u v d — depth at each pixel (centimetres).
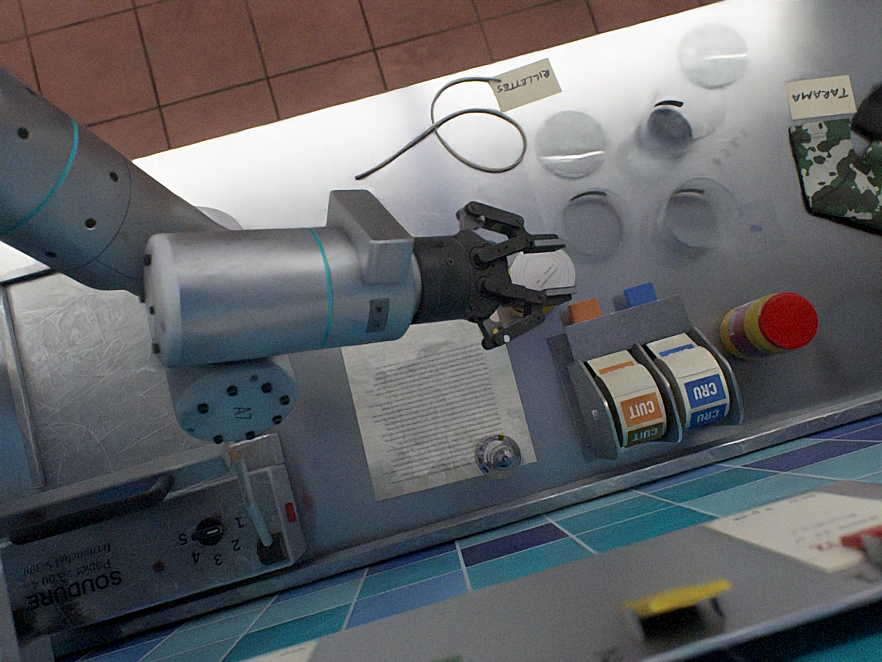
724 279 95.8
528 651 34.1
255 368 56.3
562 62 100.3
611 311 95.1
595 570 45.0
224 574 80.1
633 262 96.1
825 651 30.8
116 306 89.0
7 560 80.3
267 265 51.4
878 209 95.1
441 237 61.4
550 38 197.5
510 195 97.5
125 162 54.9
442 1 199.1
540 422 93.0
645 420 80.4
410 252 53.9
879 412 87.3
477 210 64.7
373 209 56.9
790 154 98.3
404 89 99.7
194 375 55.9
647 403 80.5
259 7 198.9
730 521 46.8
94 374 87.8
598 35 100.9
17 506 75.7
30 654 70.9
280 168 98.0
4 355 94.3
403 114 99.2
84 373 87.8
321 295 52.9
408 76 195.9
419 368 93.9
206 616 83.1
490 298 63.4
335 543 90.7
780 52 100.5
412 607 59.3
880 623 31.9
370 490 91.7
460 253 60.1
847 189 95.8
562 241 68.2
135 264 55.8
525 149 97.9
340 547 90.7
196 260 49.5
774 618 29.6
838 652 30.4
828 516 41.5
